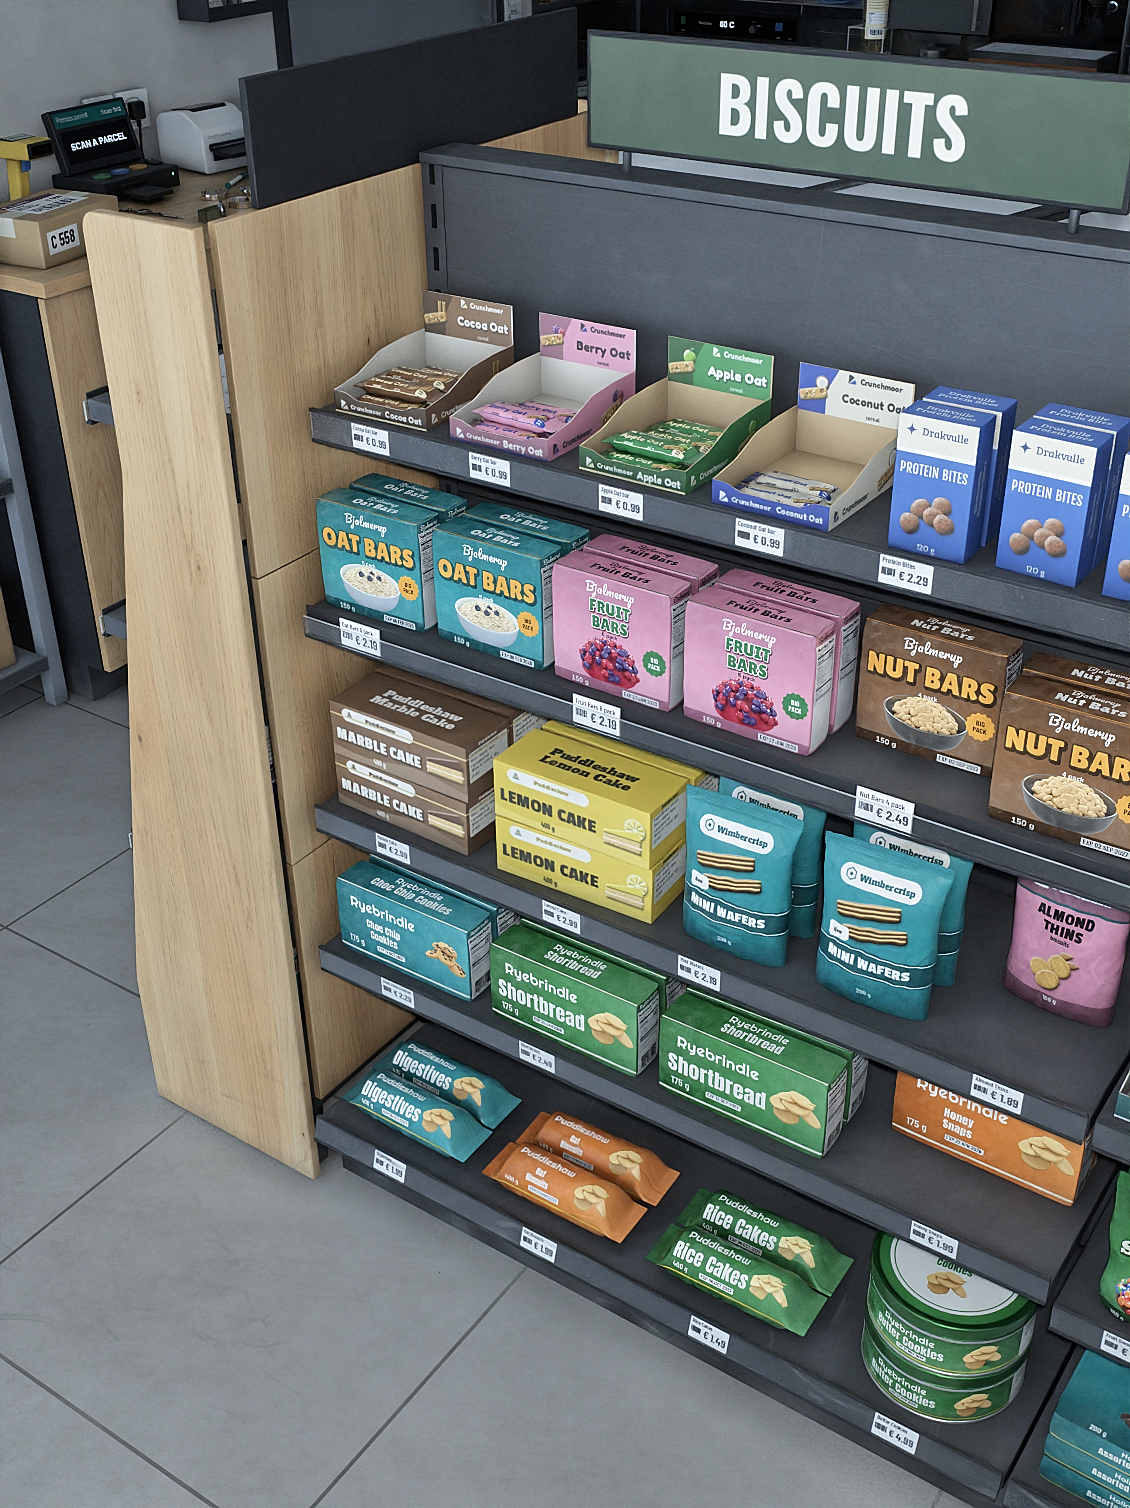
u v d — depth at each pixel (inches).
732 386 69.12
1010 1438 72.53
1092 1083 64.42
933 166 63.30
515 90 80.08
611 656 68.64
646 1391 81.32
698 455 65.70
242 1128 94.91
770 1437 79.02
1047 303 62.09
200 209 135.52
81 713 139.37
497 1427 79.69
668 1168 84.82
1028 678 59.47
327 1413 80.49
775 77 65.35
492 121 79.31
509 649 71.94
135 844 88.09
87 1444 79.20
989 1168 71.52
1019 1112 64.52
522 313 76.24
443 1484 77.12
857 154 64.82
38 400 127.11
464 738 75.94
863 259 65.52
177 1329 84.89
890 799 62.29
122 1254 89.18
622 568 67.85
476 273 76.75
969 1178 71.37
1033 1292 67.25
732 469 64.55
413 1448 78.77
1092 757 57.74
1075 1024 67.38
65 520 131.91
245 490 72.62
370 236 74.43
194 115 148.91
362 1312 85.66
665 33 262.78
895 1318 71.98
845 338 67.47
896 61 62.38
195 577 75.18
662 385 70.60
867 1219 70.97
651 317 72.34
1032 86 59.94
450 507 73.59
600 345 71.90
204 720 79.61
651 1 261.58
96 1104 99.09
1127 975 70.00
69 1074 101.37
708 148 68.35
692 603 65.11
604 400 70.11
